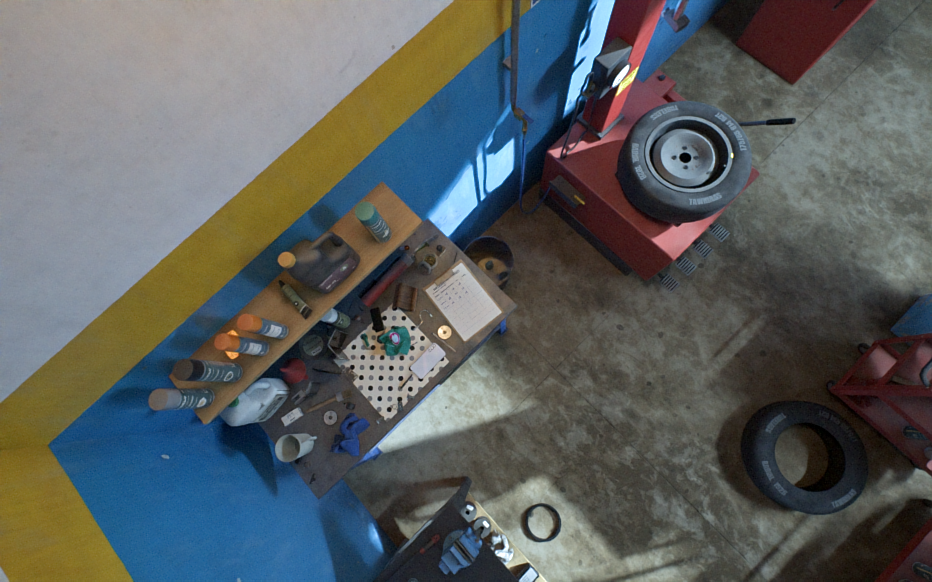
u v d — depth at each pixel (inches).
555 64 77.73
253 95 39.35
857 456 94.85
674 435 105.37
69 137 31.27
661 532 101.40
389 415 78.44
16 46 25.85
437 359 79.35
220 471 75.54
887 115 116.60
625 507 103.16
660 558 100.34
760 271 111.37
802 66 115.00
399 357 80.42
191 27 31.78
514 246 118.72
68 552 46.31
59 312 41.22
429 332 80.89
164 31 30.74
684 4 73.29
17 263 35.09
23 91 27.58
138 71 31.39
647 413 106.95
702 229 90.43
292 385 81.24
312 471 77.72
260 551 68.65
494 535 94.60
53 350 43.93
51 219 34.51
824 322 107.47
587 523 103.21
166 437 71.33
